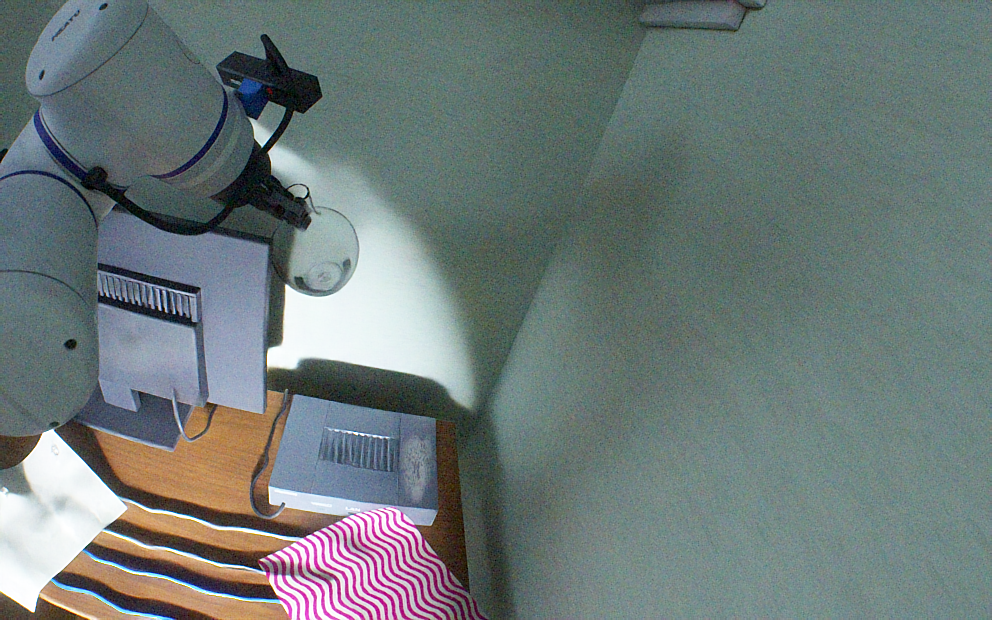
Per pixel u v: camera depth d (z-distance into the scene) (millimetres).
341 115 624
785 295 310
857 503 208
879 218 236
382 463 689
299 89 351
